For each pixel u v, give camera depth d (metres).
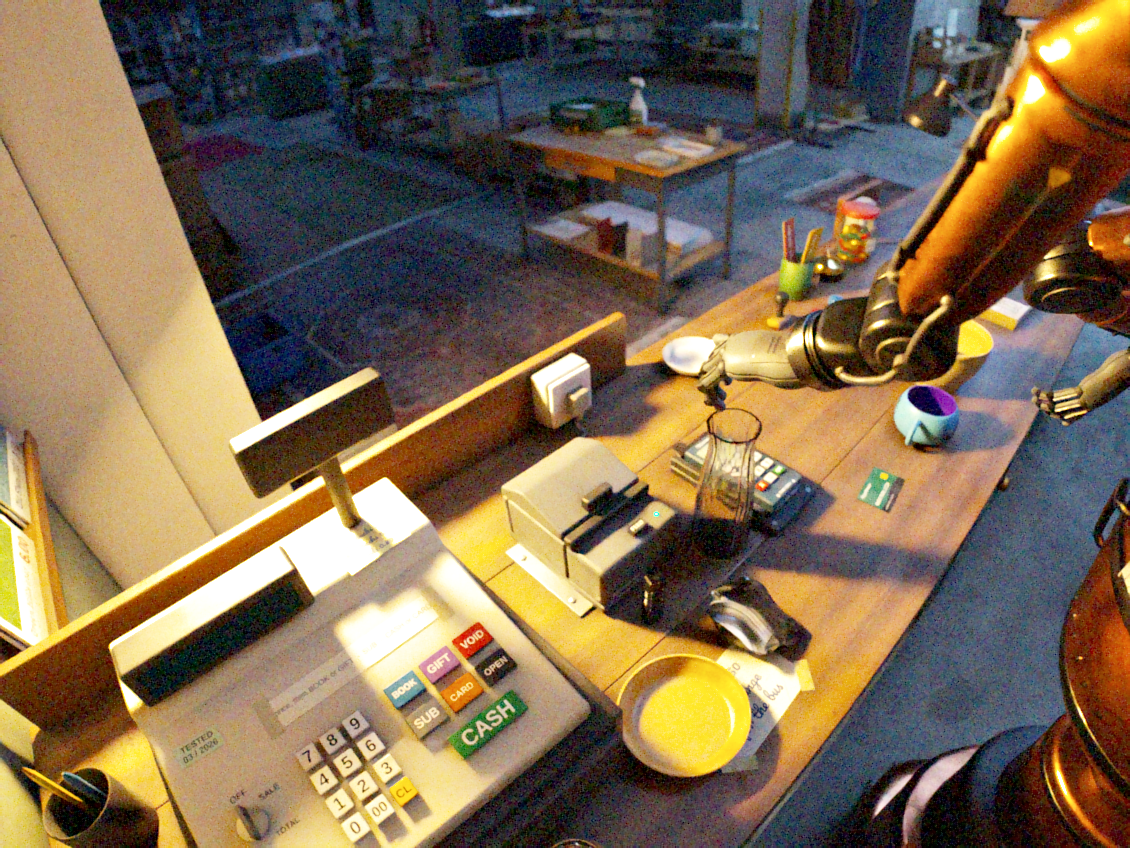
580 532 0.761
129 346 1.400
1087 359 2.642
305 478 2.397
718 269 3.527
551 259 3.764
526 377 1.010
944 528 0.832
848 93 7.652
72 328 1.271
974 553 1.863
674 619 0.768
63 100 1.083
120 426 1.445
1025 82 0.236
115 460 1.469
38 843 0.563
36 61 1.020
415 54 5.595
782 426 1.034
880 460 0.952
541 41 11.830
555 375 1.004
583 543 0.767
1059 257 0.518
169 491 1.614
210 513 1.757
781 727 0.642
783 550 0.835
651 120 6.520
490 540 0.893
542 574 0.835
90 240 1.238
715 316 1.324
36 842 0.561
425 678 0.562
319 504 0.836
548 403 1.013
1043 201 0.263
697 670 0.697
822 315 0.462
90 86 1.105
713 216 4.172
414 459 0.923
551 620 0.782
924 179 4.740
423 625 0.597
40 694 0.645
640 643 0.746
